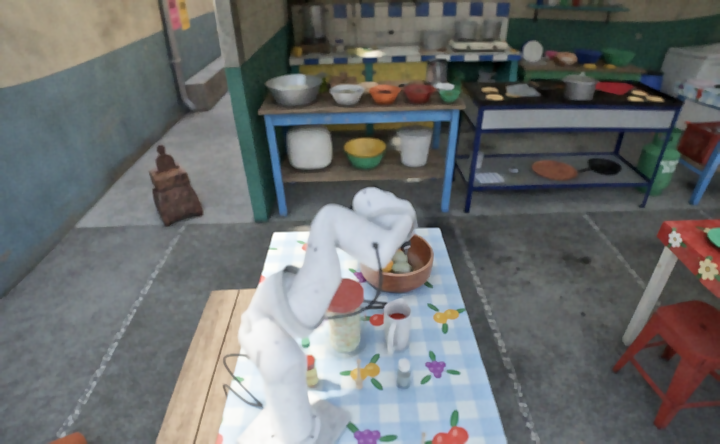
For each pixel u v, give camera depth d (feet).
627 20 14.723
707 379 6.206
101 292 8.227
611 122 9.267
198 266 8.911
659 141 10.468
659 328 5.488
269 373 2.591
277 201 11.234
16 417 5.933
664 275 5.913
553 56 14.881
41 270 8.843
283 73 13.296
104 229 10.225
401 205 2.932
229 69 8.328
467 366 3.748
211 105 18.453
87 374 6.513
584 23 14.795
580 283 8.196
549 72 14.041
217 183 12.210
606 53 14.342
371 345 3.972
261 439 3.166
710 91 9.926
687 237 5.336
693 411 5.771
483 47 13.853
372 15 14.576
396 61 13.748
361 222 2.688
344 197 11.351
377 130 15.202
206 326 5.526
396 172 10.391
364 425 3.291
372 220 2.955
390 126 15.106
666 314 5.472
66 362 6.713
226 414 3.383
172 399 4.578
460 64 15.613
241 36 8.434
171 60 16.282
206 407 4.502
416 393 3.527
